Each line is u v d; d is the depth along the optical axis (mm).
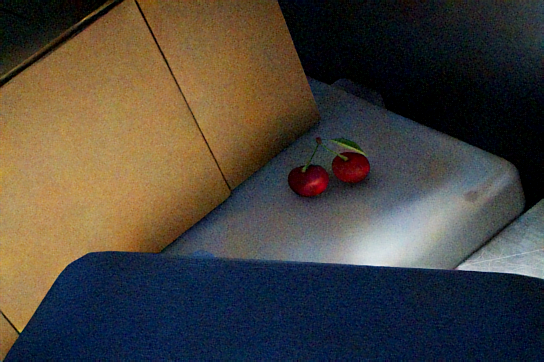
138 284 67
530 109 884
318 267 72
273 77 811
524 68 849
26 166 717
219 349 58
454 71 924
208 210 841
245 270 71
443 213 775
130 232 804
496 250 737
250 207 839
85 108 722
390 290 68
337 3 981
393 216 786
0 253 741
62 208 754
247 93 803
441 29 892
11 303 770
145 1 708
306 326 62
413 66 966
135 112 749
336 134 861
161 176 794
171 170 797
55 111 709
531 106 880
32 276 769
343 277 70
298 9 1041
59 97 705
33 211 740
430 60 938
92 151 744
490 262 732
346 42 1021
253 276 70
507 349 60
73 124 723
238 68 785
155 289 67
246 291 67
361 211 799
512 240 738
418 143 826
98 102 726
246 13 764
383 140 840
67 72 699
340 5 979
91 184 758
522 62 845
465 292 68
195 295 66
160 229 821
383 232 779
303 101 843
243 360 57
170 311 63
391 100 1040
